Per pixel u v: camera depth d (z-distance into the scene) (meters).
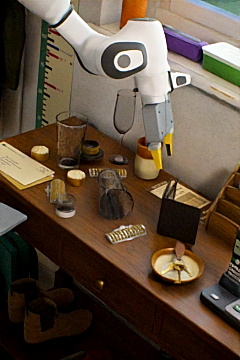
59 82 2.456
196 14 2.207
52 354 2.380
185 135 2.109
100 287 1.845
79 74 2.370
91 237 1.867
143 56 1.709
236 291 1.686
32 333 2.332
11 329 2.457
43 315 2.303
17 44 2.441
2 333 2.435
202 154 2.083
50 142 2.251
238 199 1.895
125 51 1.687
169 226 1.887
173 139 2.150
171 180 1.947
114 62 1.688
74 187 2.054
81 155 2.175
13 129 2.717
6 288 2.652
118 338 2.477
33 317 2.301
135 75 1.769
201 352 1.680
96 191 2.048
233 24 2.118
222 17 2.139
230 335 1.612
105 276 1.863
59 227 1.907
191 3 2.208
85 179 2.095
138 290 1.782
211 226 1.926
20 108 2.655
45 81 2.510
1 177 2.057
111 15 2.247
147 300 1.768
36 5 1.593
